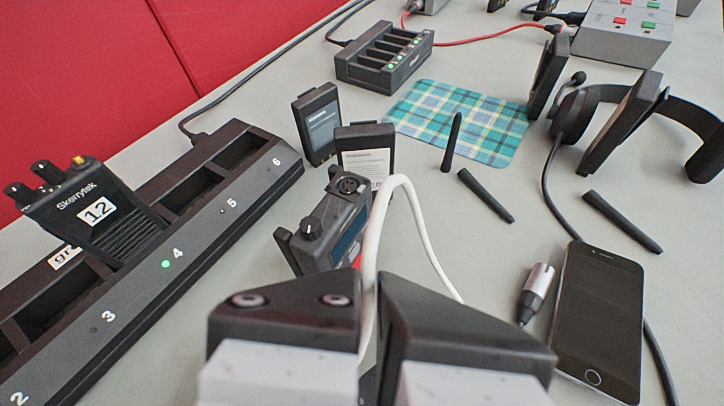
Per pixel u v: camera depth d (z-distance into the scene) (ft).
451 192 1.250
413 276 1.041
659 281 0.980
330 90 1.174
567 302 0.898
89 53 1.733
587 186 1.226
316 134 1.252
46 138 1.729
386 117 1.560
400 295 0.249
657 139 1.359
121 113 1.991
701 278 0.977
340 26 2.246
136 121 2.086
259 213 1.202
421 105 1.603
